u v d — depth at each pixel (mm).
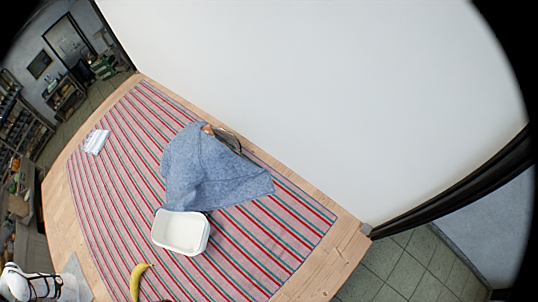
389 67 174
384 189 359
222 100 617
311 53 247
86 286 561
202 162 593
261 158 700
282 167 674
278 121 481
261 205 629
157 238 589
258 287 524
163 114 891
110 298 546
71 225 717
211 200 643
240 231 603
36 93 2028
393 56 159
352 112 284
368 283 1104
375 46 166
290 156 590
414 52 133
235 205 641
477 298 708
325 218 580
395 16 117
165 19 402
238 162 640
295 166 619
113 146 873
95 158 869
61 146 2440
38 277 355
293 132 471
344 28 176
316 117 363
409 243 1149
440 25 84
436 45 105
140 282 567
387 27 135
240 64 390
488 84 76
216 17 298
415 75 153
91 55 3225
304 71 288
